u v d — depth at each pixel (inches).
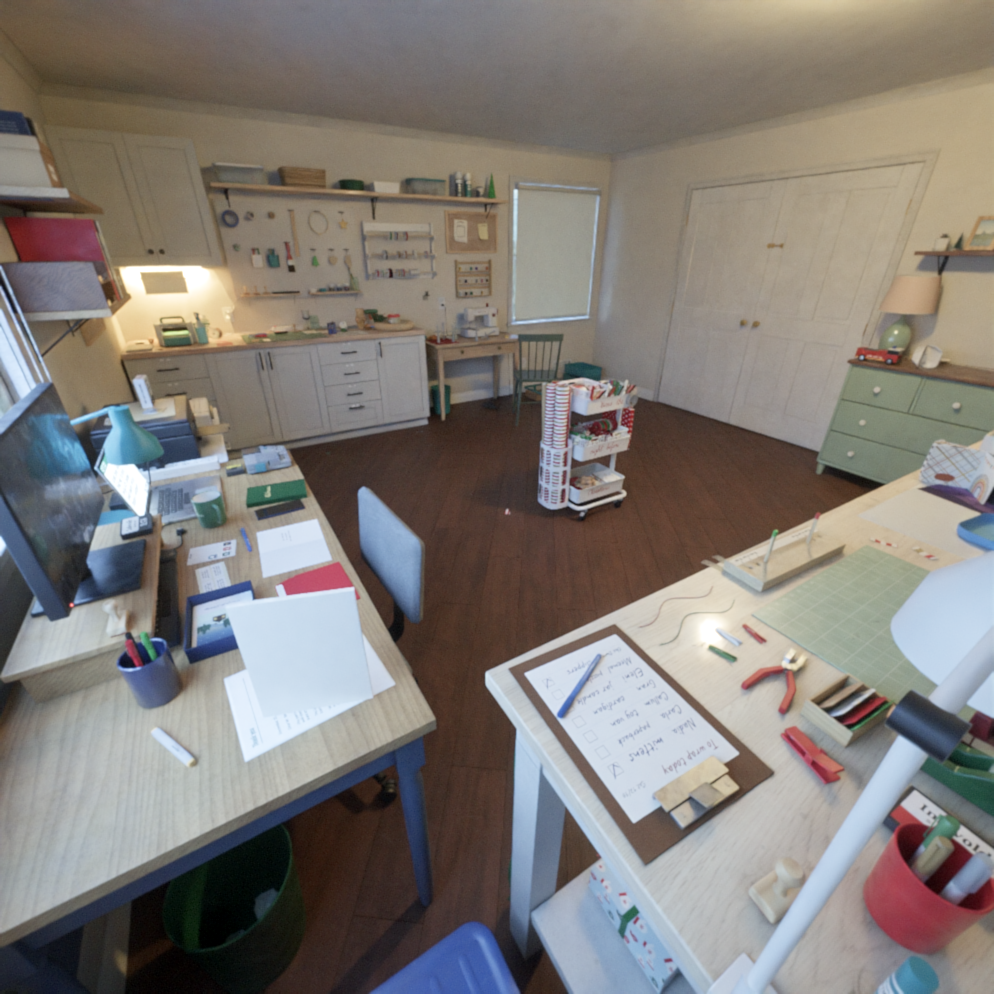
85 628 37.40
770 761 25.02
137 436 51.74
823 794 23.50
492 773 60.35
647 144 179.34
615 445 114.50
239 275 150.10
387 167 158.99
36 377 61.79
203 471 72.91
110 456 51.12
